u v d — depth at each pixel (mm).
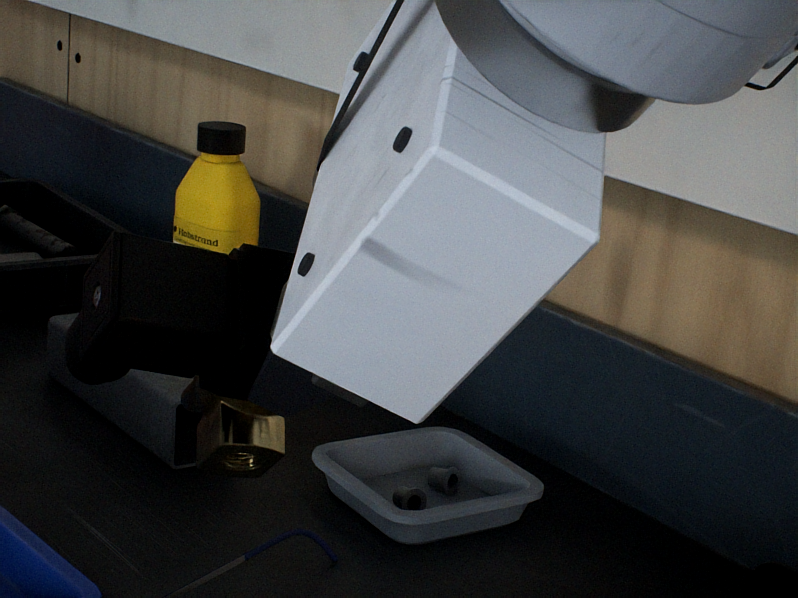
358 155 366
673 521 787
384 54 394
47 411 869
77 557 698
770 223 691
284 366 404
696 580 733
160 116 1220
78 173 1316
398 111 347
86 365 431
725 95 321
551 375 852
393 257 328
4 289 1022
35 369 935
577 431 839
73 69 1341
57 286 1045
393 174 324
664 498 791
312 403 419
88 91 1321
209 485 791
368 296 338
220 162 992
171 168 1180
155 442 813
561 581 720
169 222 1192
